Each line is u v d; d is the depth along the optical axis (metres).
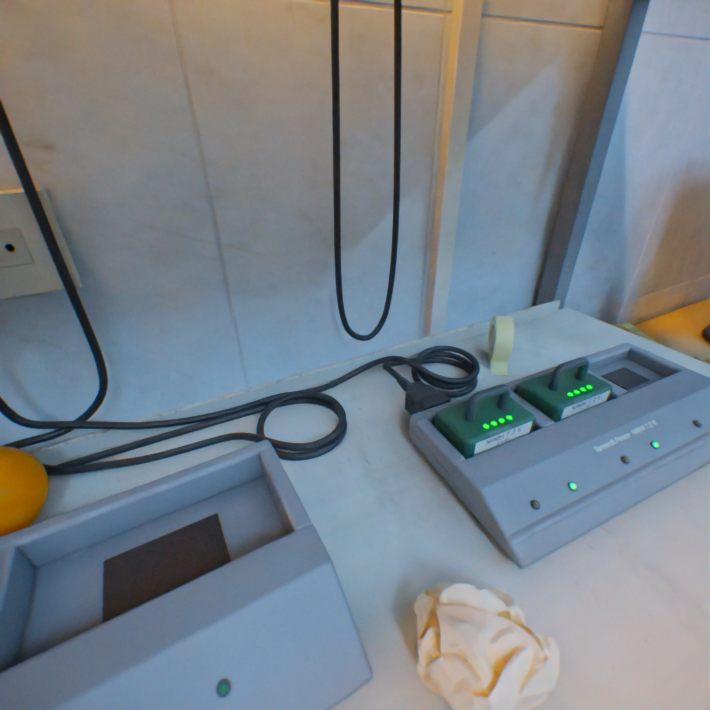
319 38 0.329
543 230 0.561
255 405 0.397
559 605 0.230
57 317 0.334
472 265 0.528
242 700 0.174
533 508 0.259
